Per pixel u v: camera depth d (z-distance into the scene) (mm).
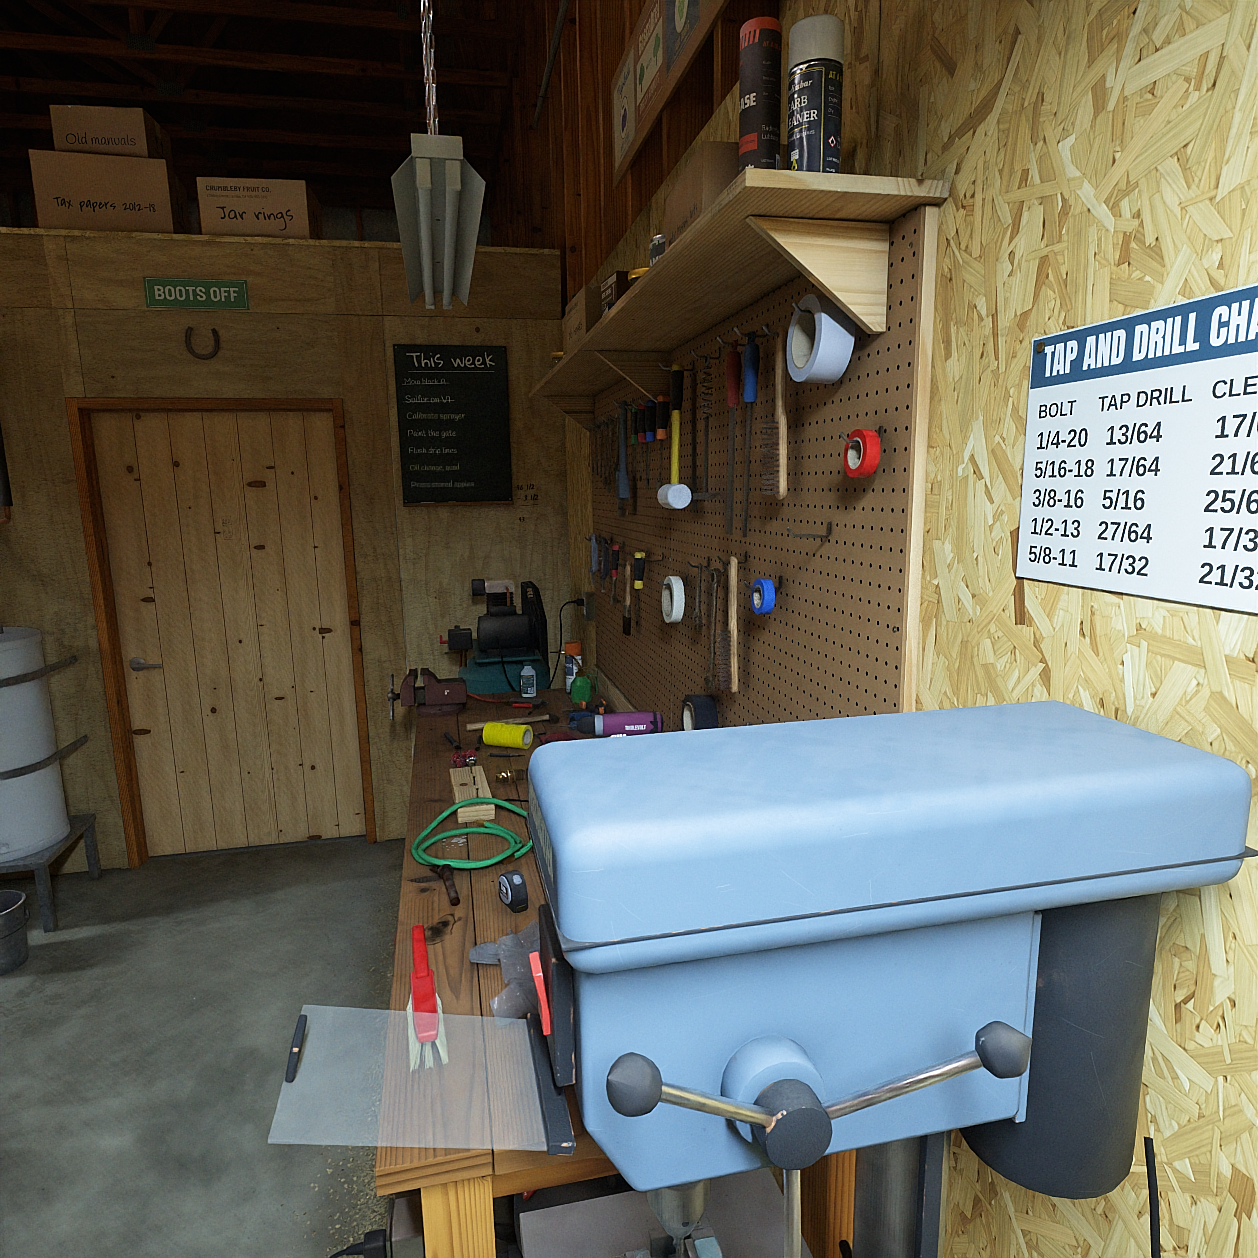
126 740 3748
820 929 531
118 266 3381
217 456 3668
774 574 1463
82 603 3569
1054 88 789
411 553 3826
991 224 887
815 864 520
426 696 2964
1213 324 639
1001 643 910
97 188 3394
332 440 3758
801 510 1339
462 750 2558
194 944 3159
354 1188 2043
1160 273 686
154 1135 2224
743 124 1066
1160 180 681
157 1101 2348
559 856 502
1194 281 656
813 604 1315
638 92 2259
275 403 3592
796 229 1013
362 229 7725
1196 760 597
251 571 3781
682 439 1962
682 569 2024
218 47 7192
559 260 3743
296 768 3978
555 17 3806
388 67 5397
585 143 3171
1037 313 828
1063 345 792
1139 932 632
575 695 3082
